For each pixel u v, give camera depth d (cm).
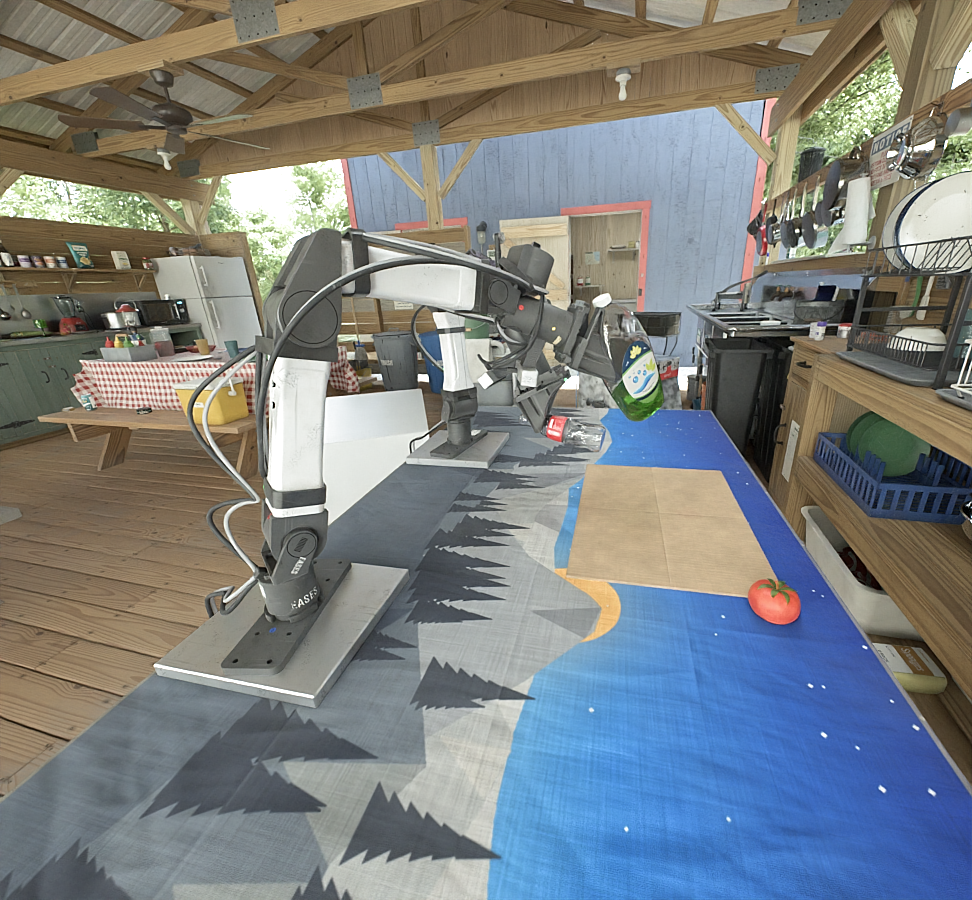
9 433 373.4
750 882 30.5
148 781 38.6
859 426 146.5
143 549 215.5
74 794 37.9
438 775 38.1
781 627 52.3
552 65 321.4
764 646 49.8
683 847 32.5
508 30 417.2
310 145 506.9
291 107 382.5
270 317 45.9
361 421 200.9
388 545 72.9
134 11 365.7
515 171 568.0
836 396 154.9
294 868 32.3
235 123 401.2
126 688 138.2
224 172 543.5
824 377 145.8
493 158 569.4
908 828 33.0
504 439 116.0
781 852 32.0
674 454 105.2
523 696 45.0
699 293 561.4
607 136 527.5
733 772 37.3
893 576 102.4
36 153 419.6
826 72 285.1
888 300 221.7
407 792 36.9
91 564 205.0
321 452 50.9
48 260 420.7
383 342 497.7
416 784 37.5
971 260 118.8
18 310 412.8
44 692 138.0
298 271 42.8
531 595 59.6
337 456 176.6
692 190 524.0
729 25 288.0
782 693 44.1
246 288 572.0
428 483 95.5
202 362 296.2
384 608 57.3
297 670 47.3
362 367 539.4
